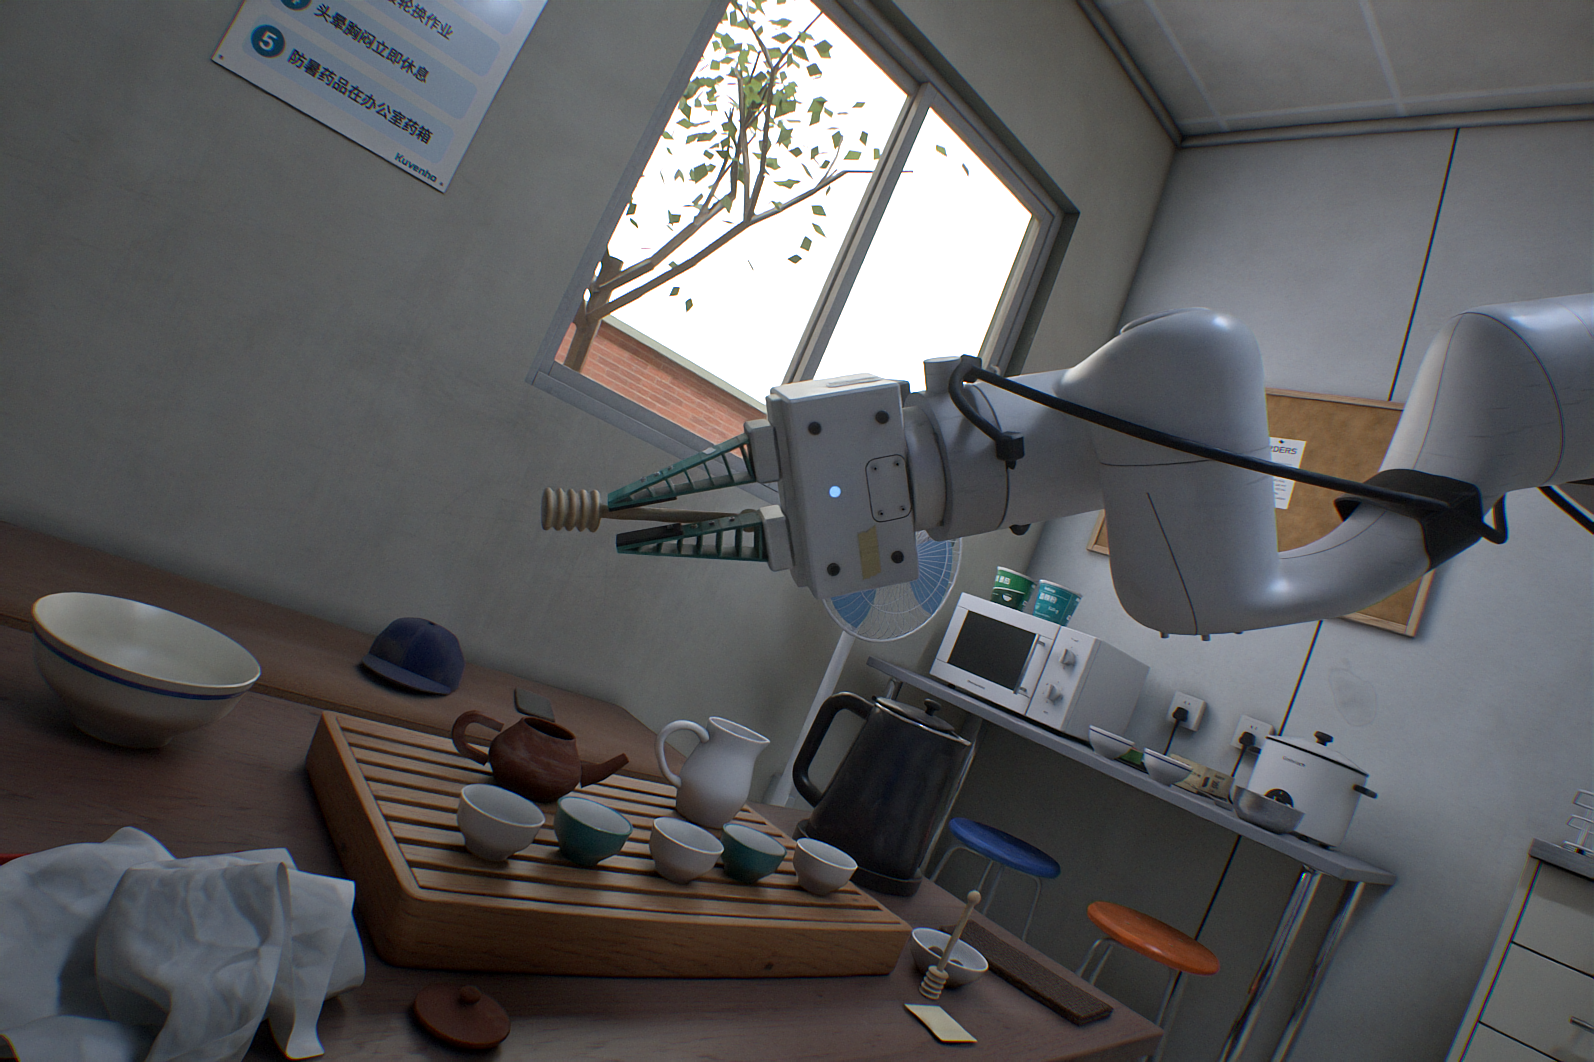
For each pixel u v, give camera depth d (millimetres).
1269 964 1464
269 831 560
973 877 2593
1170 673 2377
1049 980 899
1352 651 2036
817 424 384
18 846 405
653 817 824
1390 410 2134
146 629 660
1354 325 2291
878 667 2351
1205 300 2682
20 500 1198
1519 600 1788
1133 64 2660
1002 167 2500
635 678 2005
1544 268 1945
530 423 1725
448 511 1657
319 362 1452
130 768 544
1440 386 343
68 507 1245
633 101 1703
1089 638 2152
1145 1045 856
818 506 397
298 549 1493
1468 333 328
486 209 1575
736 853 727
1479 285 2059
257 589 1460
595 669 1934
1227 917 2031
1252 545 337
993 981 866
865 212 2267
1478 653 1820
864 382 401
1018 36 2341
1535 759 1664
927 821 1078
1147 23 2470
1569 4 1716
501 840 556
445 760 718
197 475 1362
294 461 1460
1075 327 2760
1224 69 2508
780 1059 557
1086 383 373
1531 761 1669
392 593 1619
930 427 404
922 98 2256
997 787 2649
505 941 518
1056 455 399
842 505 398
